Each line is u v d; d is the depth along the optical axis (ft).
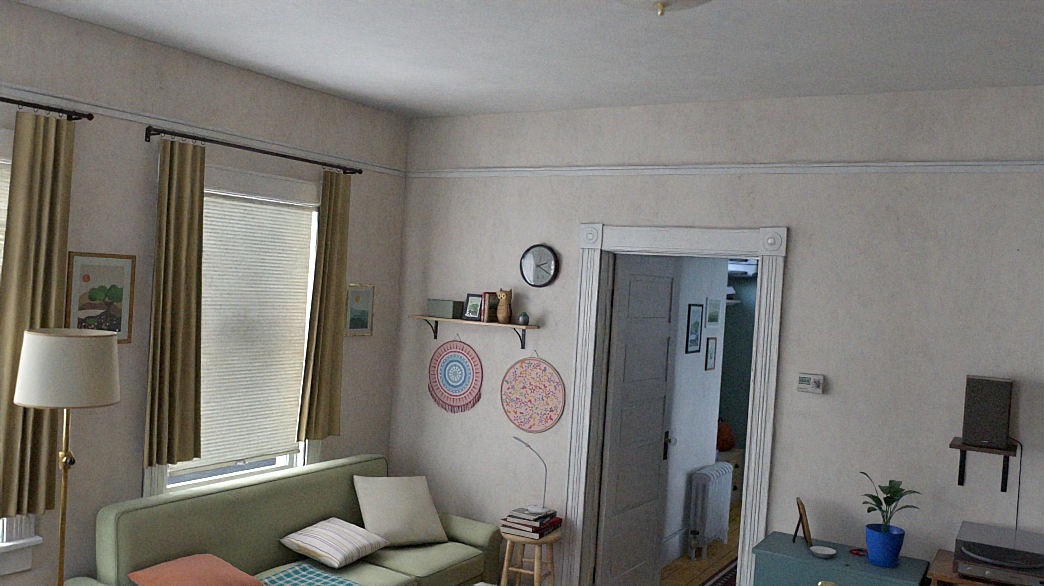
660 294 16.618
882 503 11.825
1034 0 8.294
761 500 13.191
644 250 14.303
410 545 14.668
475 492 16.054
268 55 12.604
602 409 15.056
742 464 25.200
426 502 15.068
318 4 10.010
